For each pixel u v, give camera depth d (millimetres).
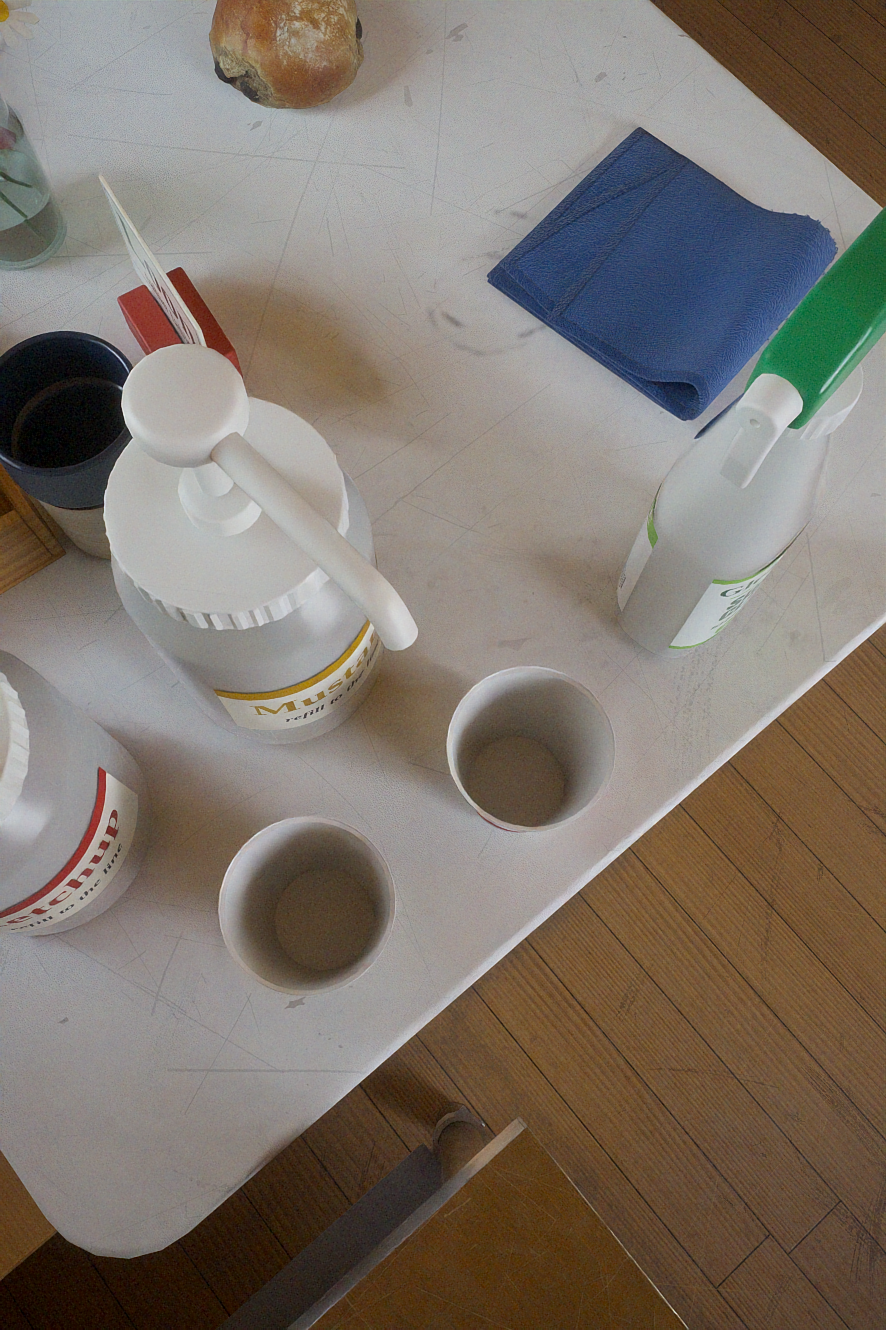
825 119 1675
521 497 667
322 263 714
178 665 501
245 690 511
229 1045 573
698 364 651
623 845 608
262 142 742
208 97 752
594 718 541
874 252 370
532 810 605
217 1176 554
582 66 765
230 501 435
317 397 685
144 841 588
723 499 480
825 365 363
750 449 412
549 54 768
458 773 544
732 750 625
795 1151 1247
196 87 754
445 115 751
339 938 584
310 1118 564
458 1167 743
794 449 450
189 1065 569
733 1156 1244
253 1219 1218
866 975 1305
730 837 1351
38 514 630
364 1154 1239
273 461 459
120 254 714
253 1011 578
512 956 1305
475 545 658
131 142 740
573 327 690
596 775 543
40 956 584
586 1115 1255
